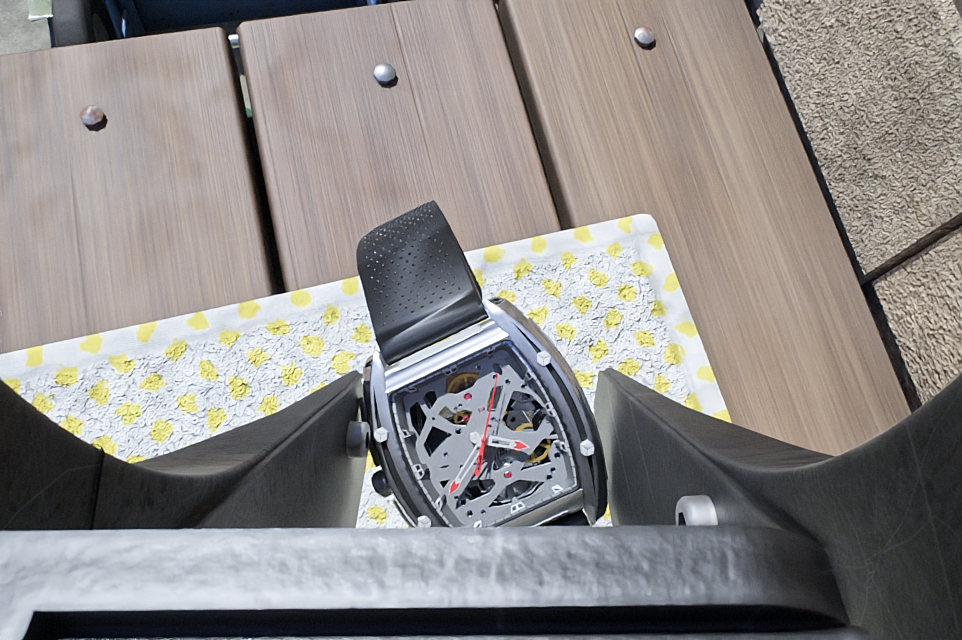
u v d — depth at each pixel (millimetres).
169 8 1143
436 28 299
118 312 253
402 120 286
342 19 296
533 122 302
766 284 281
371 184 277
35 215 260
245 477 83
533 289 265
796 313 278
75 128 271
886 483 52
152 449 237
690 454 91
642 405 116
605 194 285
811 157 309
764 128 301
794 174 296
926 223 251
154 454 236
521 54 302
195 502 71
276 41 290
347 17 297
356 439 130
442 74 293
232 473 80
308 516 107
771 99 305
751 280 281
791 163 297
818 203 293
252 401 244
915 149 250
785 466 76
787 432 265
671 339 264
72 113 273
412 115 287
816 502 62
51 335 249
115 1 1079
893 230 266
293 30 292
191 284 259
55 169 266
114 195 265
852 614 57
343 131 282
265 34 291
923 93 242
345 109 285
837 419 268
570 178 286
